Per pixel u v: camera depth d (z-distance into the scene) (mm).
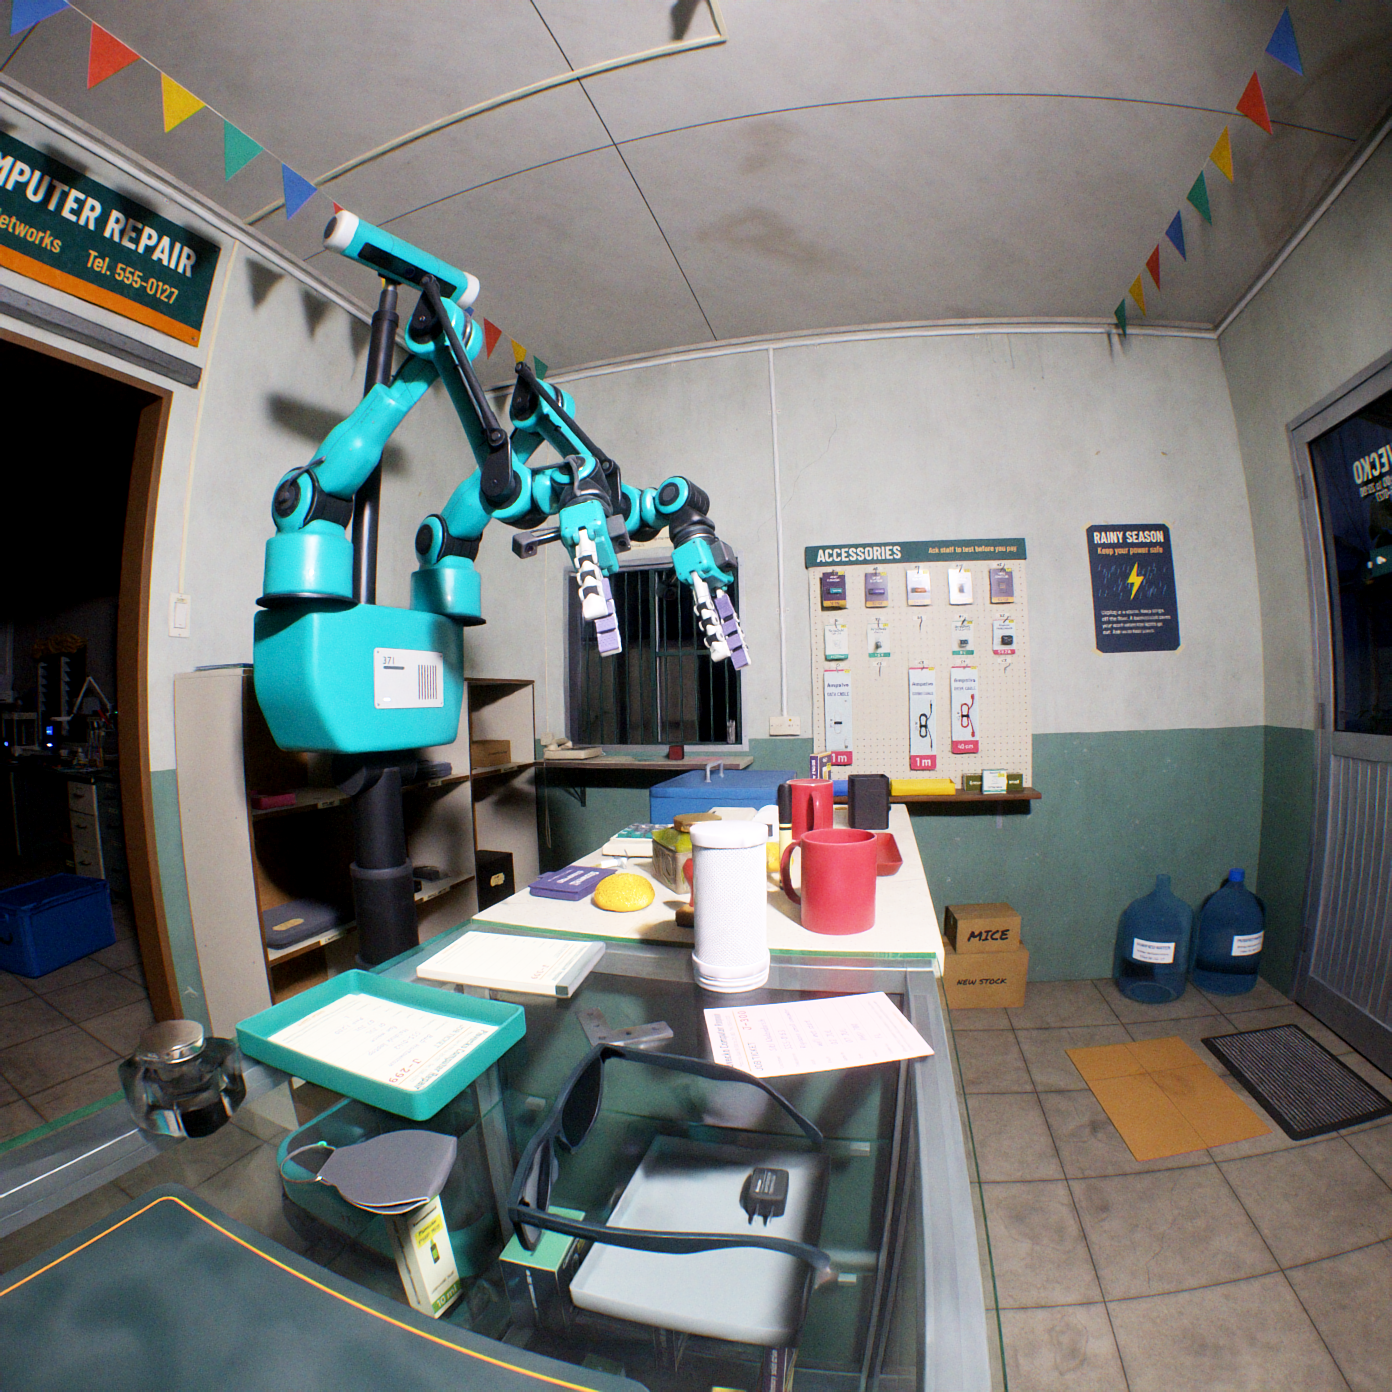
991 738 2347
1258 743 2075
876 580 2432
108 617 3855
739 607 2617
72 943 2093
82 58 687
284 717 985
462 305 1270
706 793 1192
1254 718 2081
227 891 1405
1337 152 984
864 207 1735
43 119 754
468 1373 154
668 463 2696
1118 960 2213
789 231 1878
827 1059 401
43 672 4311
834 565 2498
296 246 1680
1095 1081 1554
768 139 1456
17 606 4455
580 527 733
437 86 1167
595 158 1514
